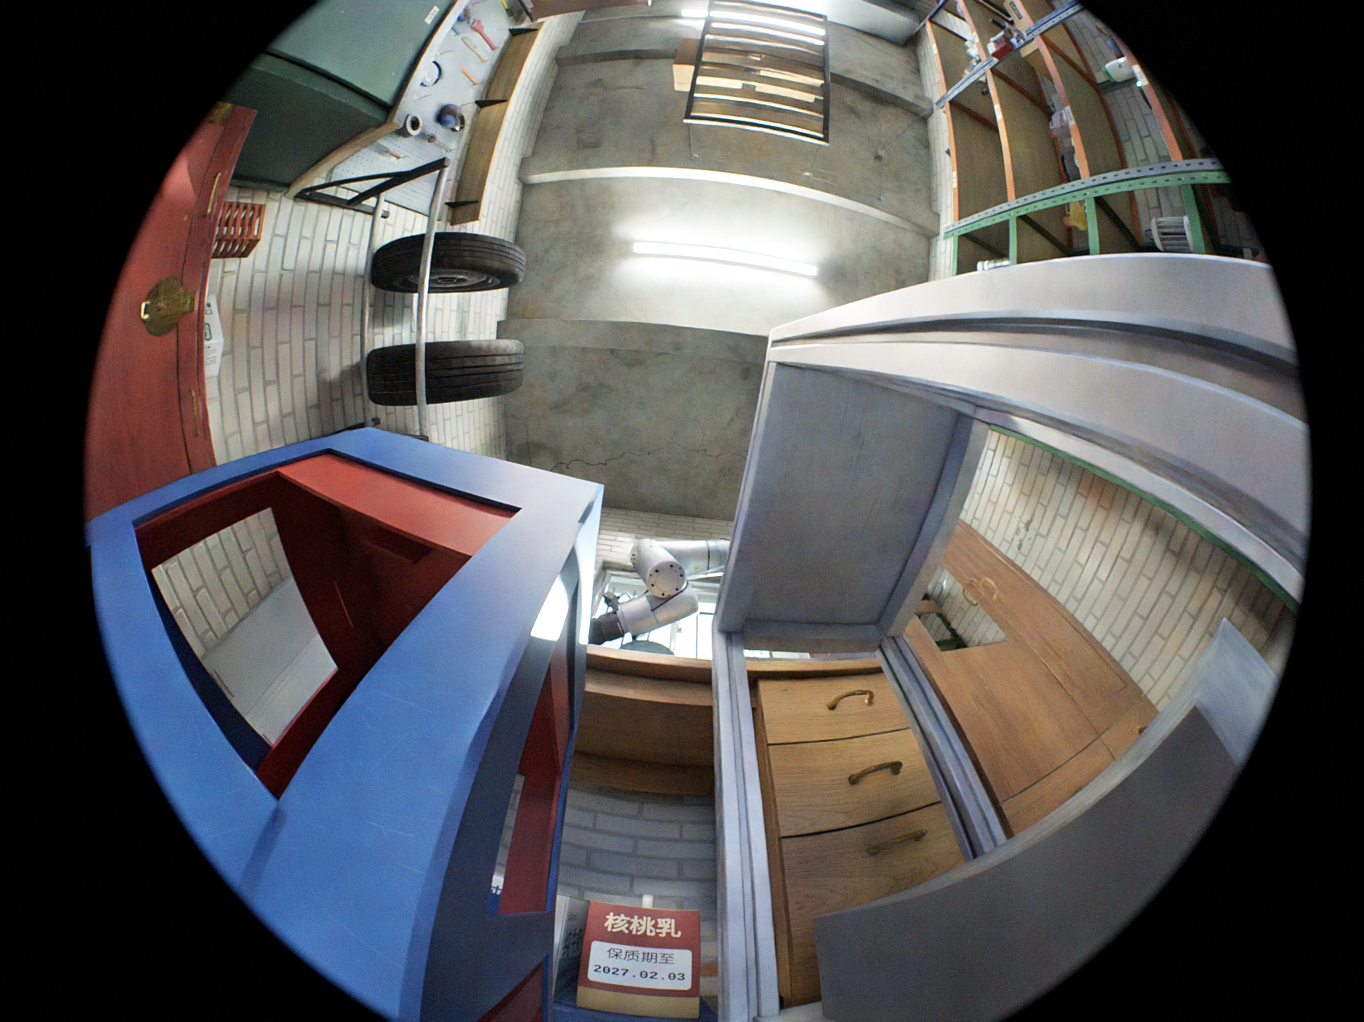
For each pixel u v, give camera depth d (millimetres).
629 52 1159
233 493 96
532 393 2259
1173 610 310
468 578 120
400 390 855
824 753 478
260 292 354
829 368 201
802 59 896
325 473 152
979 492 1496
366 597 232
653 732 747
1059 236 678
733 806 241
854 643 498
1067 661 572
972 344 77
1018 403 61
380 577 245
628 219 1829
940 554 437
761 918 130
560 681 206
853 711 564
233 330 297
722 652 444
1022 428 277
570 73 1269
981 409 347
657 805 744
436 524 154
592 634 782
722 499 2540
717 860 203
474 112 879
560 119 1468
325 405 792
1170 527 384
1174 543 358
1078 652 591
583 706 712
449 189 1058
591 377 2225
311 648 470
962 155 875
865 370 148
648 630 813
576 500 226
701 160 1568
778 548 474
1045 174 562
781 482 398
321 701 173
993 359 68
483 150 1030
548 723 302
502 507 194
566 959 123
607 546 2085
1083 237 586
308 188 321
